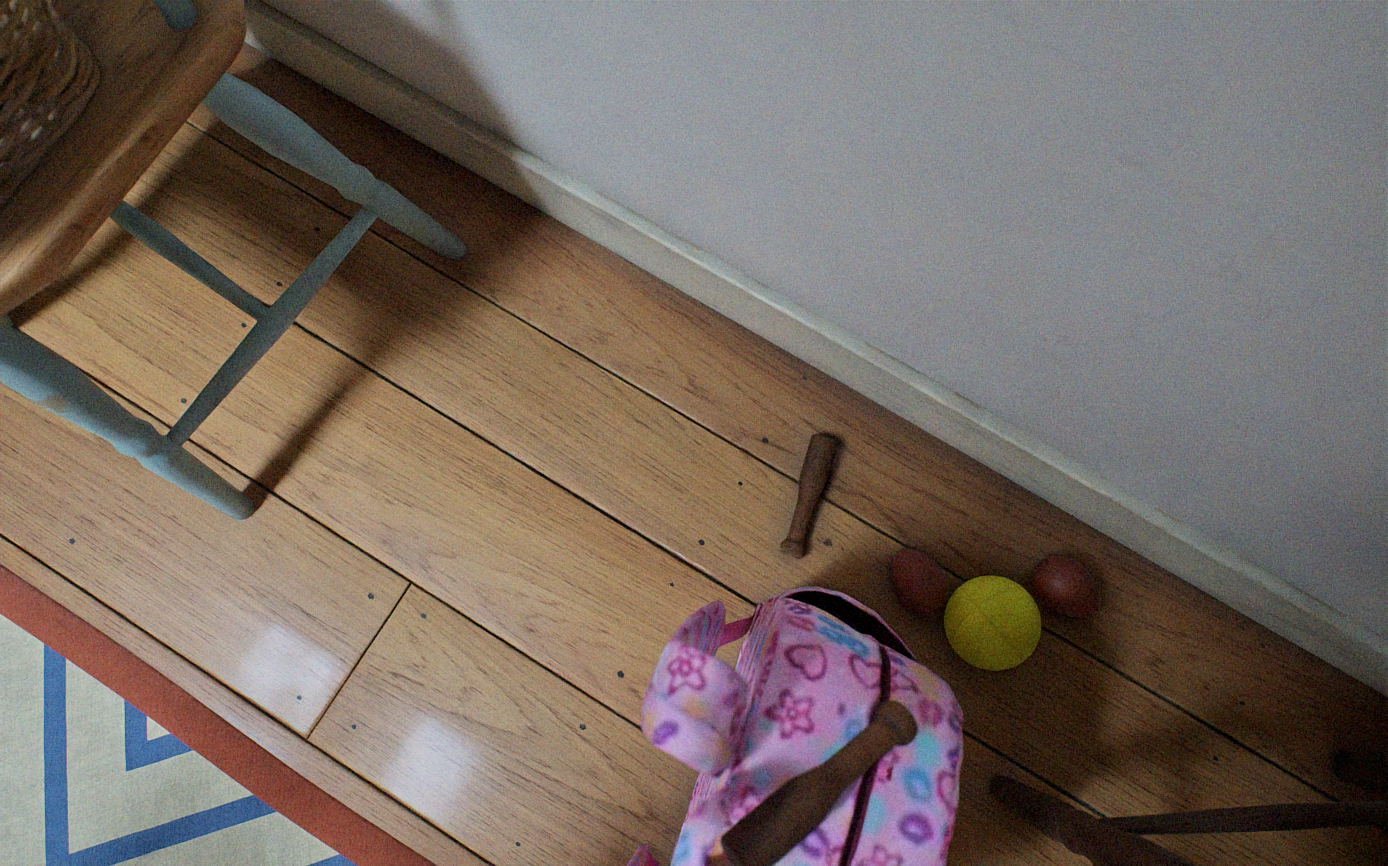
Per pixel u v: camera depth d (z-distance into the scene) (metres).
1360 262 0.452
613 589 0.973
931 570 0.925
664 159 0.795
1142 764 0.938
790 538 0.964
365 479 0.997
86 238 0.602
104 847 0.905
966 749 0.939
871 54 0.517
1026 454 0.903
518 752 0.935
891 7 0.474
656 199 0.886
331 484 0.996
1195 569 0.928
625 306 1.045
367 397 1.018
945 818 0.538
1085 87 0.449
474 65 0.838
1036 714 0.948
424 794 0.925
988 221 0.603
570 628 0.963
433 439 1.008
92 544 0.978
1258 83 0.392
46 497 0.989
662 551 0.983
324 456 1.002
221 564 0.975
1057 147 0.500
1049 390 0.783
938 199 0.613
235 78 0.697
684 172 0.797
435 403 1.017
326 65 1.021
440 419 1.013
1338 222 0.437
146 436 0.801
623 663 0.956
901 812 0.533
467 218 1.068
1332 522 0.712
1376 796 0.933
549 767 0.932
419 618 0.964
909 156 0.587
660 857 0.913
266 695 0.945
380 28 0.883
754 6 0.537
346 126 1.093
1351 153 0.398
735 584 0.975
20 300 0.592
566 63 0.734
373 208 0.890
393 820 0.919
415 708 0.943
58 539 0.979
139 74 0.603
